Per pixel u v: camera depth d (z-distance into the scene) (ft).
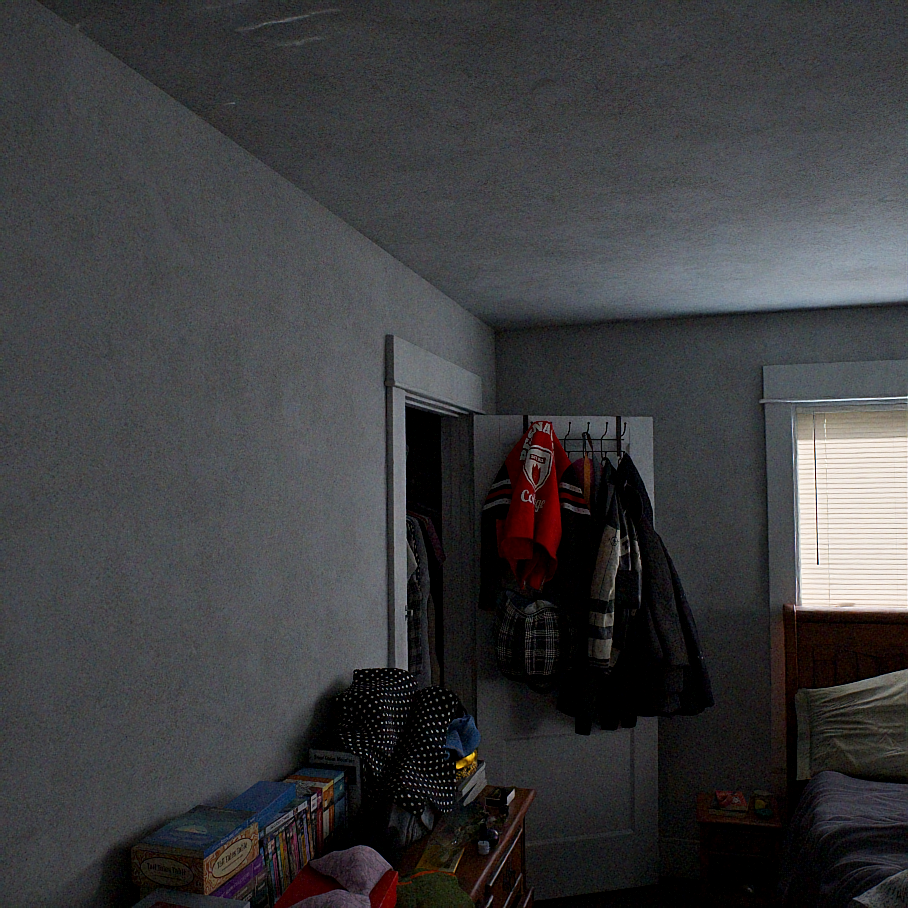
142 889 4.531
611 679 11.232
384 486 8.521
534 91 5.210
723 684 11.924
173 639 5.105
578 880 11.415
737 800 11.129
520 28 4.476
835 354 11.654
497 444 11.437
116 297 4.676
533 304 11.288
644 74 4.990
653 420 12.364
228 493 5.748
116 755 4.567
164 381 5.088
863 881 7.083
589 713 10.825
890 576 11.396
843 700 10.582
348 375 7.730
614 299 11.026
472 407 11.289
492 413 12.852
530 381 12.932
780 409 11.778
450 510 11.570
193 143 5.417
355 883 5.006
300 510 6.760
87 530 4.413
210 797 5.421
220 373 5.686
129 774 4.664
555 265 9.330
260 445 6.178
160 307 5.062
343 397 7.613
